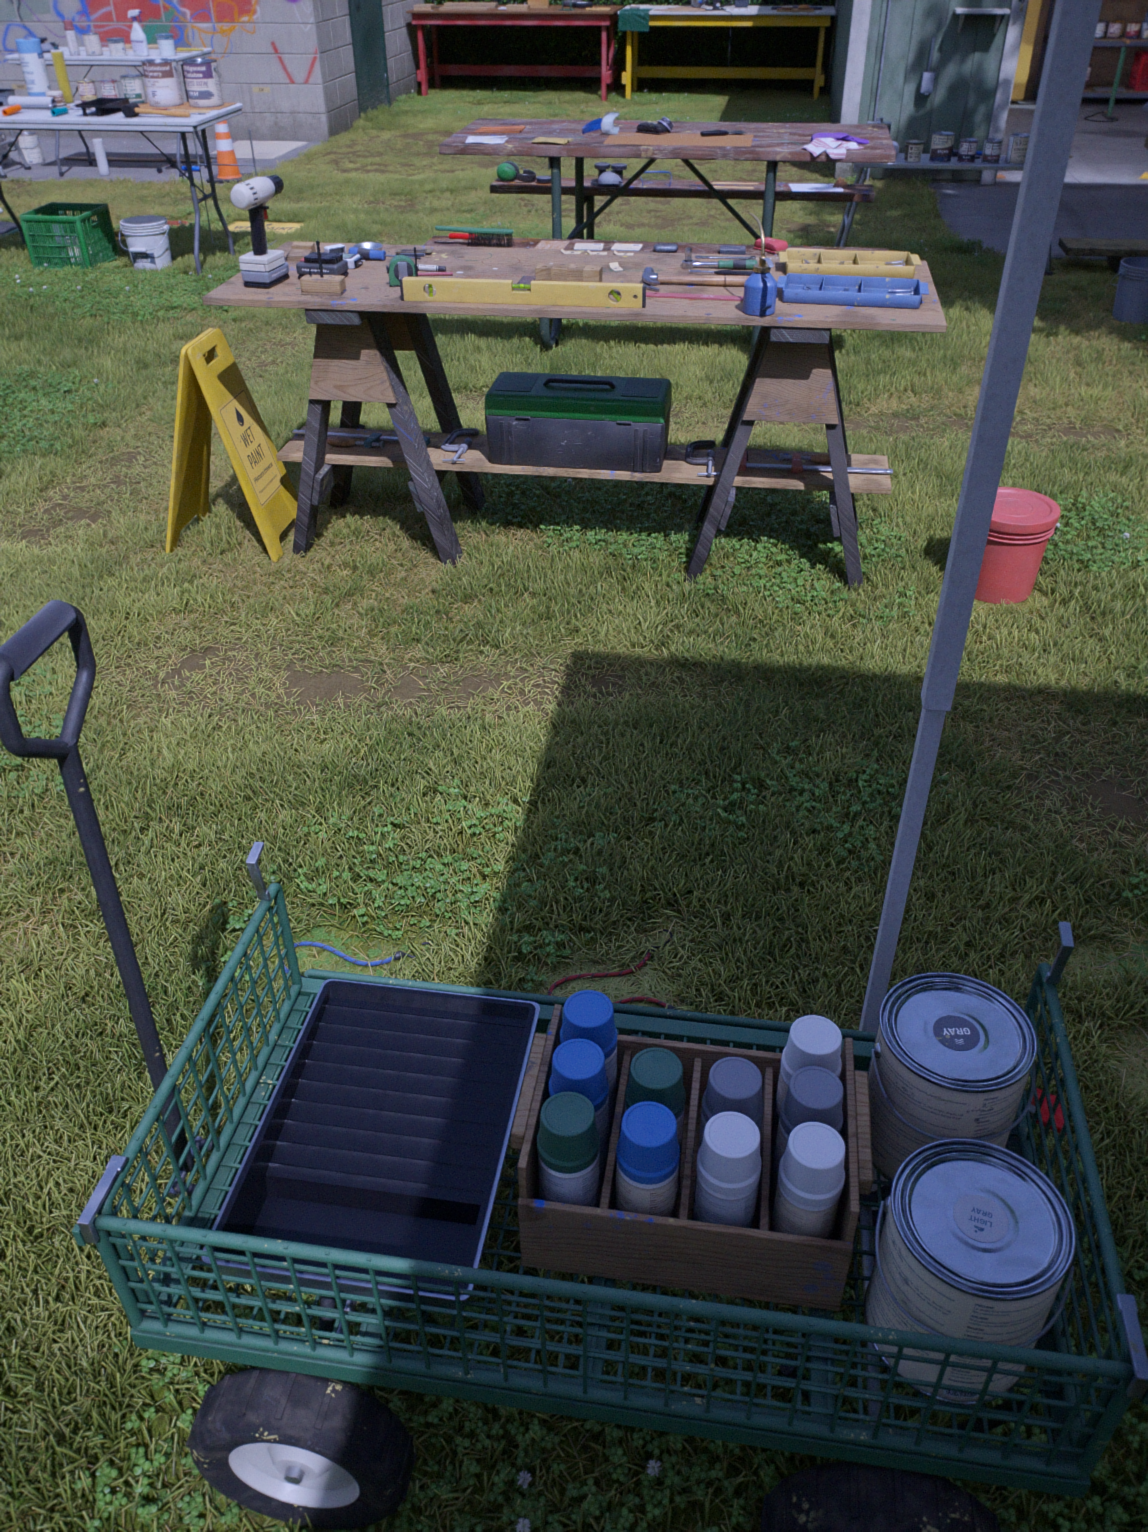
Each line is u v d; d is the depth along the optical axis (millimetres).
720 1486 1435
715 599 3217
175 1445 1460
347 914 2198
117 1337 1567
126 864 2349
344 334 3058
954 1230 1112
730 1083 1226
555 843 2358
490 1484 1409
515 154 4798
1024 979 2076
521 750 2637
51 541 3550
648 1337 1561
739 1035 1545
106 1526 1391
